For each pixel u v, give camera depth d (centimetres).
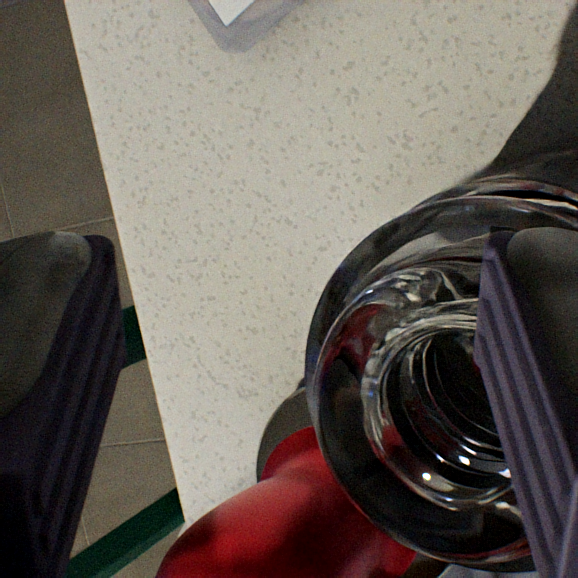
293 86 26.7
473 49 24.6
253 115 27.3
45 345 9.1
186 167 28.4
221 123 27.7
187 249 28.8
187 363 29.5
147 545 117.5
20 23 139.3
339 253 27.0
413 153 25.7
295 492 22.2
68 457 8.9
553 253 10.0
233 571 19.7
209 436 29.6
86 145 138.4
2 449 8.0
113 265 10.6
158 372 30.0
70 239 10.4
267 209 27.6
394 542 24.4
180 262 29.0
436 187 25.6
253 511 21.0
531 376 9.0
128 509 146.3
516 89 24.3
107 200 138.6
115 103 29.0
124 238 29.7
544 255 10.0
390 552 24.5
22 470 7.8
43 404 8.5
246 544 20.1
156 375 30.0
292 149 27.0
